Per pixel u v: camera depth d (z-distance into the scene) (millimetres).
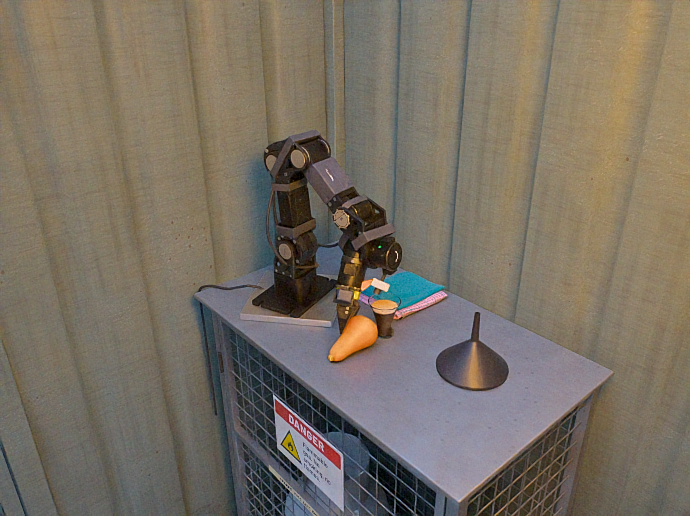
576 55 1056
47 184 1204
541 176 1184
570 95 1087
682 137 963
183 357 1556
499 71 1185
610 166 1092
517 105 1190
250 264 1593
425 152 1404
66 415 1383
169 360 1551
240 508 1746
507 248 1331
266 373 1774
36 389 1313
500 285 1378
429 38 1293
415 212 1491
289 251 1291
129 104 1258
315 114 1567
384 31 1408
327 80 1553
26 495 1353
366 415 1042
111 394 1457
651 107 992
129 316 1405
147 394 1515
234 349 1687
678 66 936
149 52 1228
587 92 1061
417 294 1381
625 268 1106
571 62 1066
